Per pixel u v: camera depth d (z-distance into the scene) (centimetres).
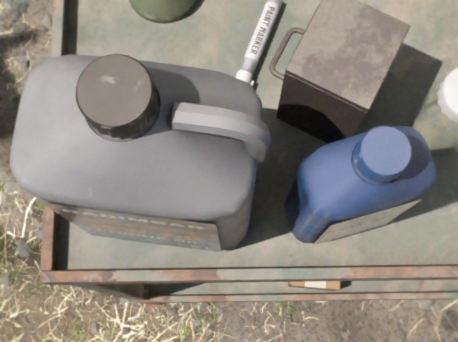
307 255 68.8
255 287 125.4
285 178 70.5
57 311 146.4
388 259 68.6
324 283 119.5
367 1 74.8
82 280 66.2
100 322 145.8
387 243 69.0
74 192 46.8
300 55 58.5
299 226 62.2
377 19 59.2
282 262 68.6
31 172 46.7
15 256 148.8
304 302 145.9
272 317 145.8
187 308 146.3
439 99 61.2
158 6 72.2
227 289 125.4
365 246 68.9
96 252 69.0
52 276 66.3
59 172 45.6
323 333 144.9
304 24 74.3
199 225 50.5
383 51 58.6
